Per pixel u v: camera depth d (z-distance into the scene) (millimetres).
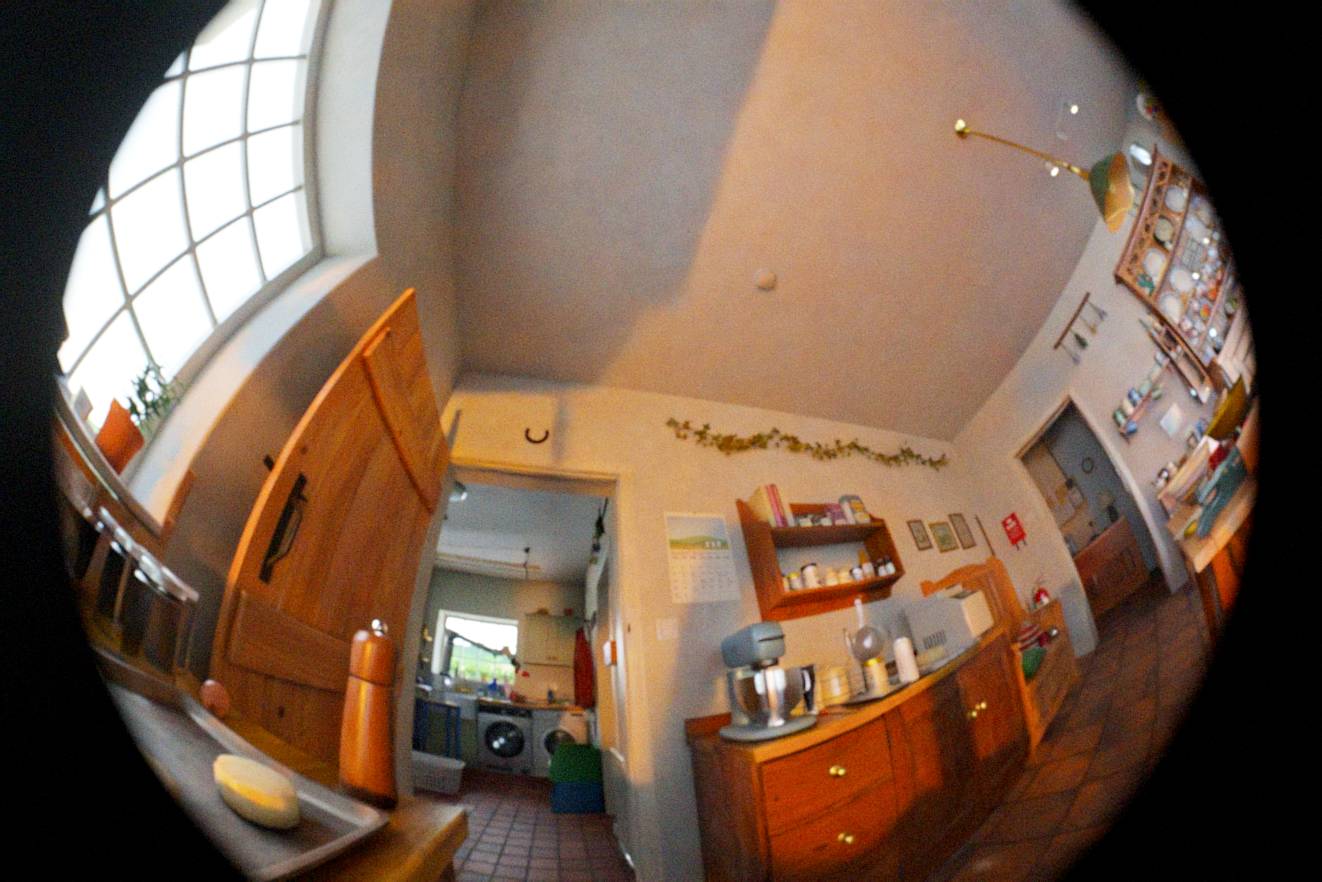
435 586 3907
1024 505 1860
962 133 812
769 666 801
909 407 2356
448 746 2190
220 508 273
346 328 682
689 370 1971
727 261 1495
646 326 1738
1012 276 1411
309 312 511
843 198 1235
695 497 1632
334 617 501
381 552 781
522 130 966
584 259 1441
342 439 595
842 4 491
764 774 520
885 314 1721
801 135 1029
